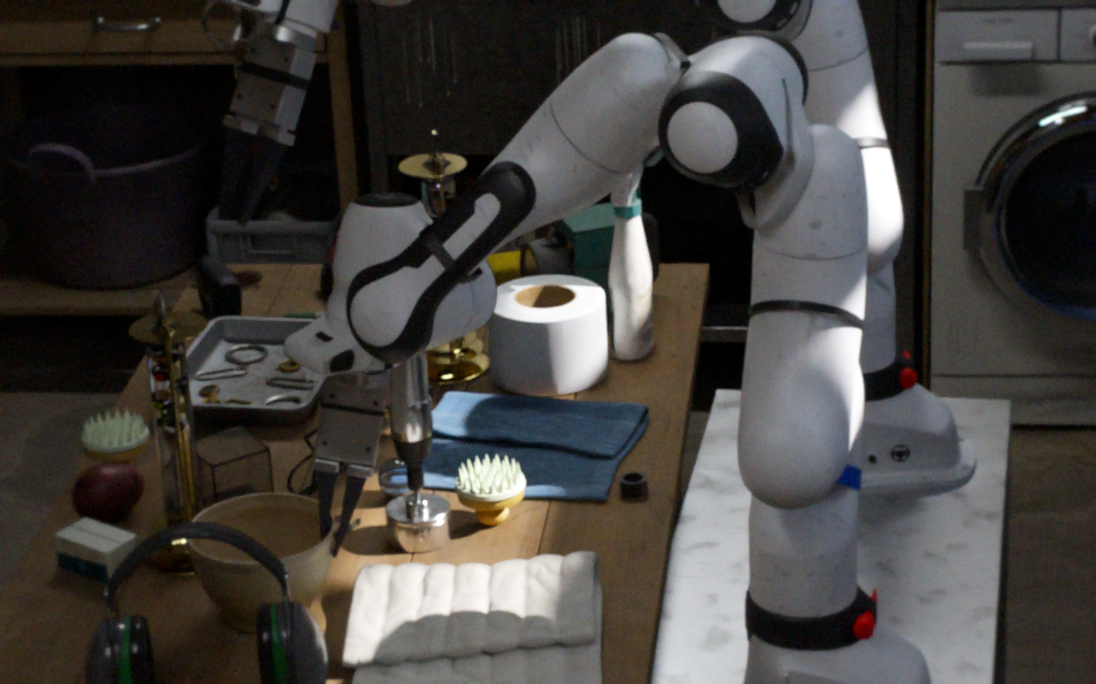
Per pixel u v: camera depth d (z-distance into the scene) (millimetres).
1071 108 4814
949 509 3212
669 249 5516
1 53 5155
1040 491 4894
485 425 3369
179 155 5325
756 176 2519
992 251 4927
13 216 5883
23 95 5671
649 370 3518
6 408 5449
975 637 2937
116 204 5303
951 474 3276
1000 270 4940
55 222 5345
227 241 5330
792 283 2569
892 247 3106
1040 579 4599
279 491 3251
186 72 5700
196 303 3803
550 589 2945
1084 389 5068
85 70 5726
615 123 2578
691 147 2492
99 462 3350
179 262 5449
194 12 5060
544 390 3454
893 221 3099
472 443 3336
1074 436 5091
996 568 3075
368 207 2767
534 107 4985
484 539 3112
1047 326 5024
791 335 2585
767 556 2703
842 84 3093
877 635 2755
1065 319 4964
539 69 4954
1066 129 4817
